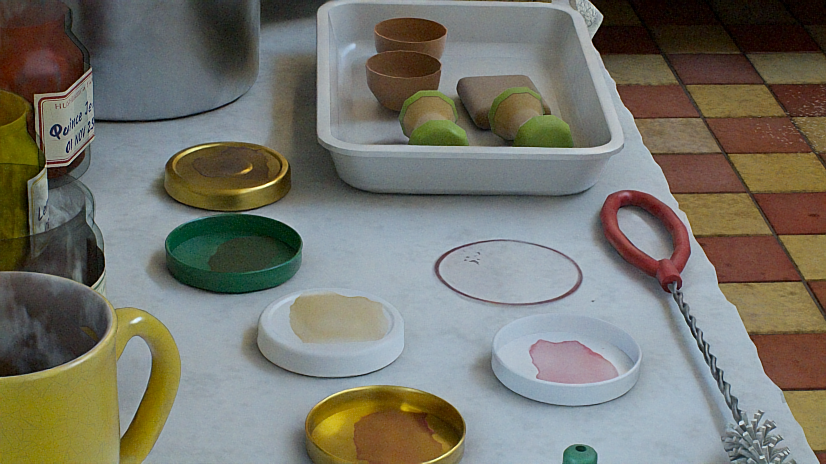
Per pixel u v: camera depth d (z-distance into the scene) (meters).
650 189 1.076
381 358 0.891
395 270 0.981
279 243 0.996
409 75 1.162
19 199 0.874
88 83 1.055
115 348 0.732
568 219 1.039
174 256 0.979
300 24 1.283
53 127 1.030
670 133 3.485
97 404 0.717
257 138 1.119
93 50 1.109
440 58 1.226
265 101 1.167
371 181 1.046
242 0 1.139
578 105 1.146
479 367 0.899
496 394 0.878
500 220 1.035
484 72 1.208
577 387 0.865
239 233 1.005
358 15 1.229
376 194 1.058
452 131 1.053
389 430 0.843
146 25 1.104
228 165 1.055
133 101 1.122
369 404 0.860
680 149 3.425
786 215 3.204
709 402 0.879
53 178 0.862
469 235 1.018
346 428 0.843
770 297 2.949
